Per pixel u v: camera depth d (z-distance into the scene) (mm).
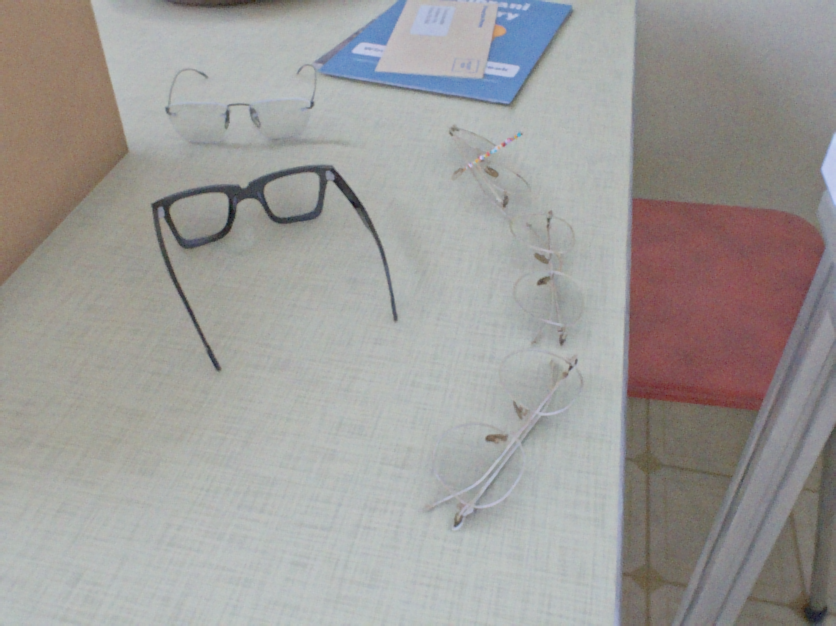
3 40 535
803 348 529
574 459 447
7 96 546
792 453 592
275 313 543
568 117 772
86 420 467
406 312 545
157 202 568
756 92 1323
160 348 516
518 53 877
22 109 563
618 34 938
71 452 449
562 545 404
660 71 1336
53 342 520
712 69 1315
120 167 694
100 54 650
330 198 657
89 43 633
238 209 643
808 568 1228
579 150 721
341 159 706
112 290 562
